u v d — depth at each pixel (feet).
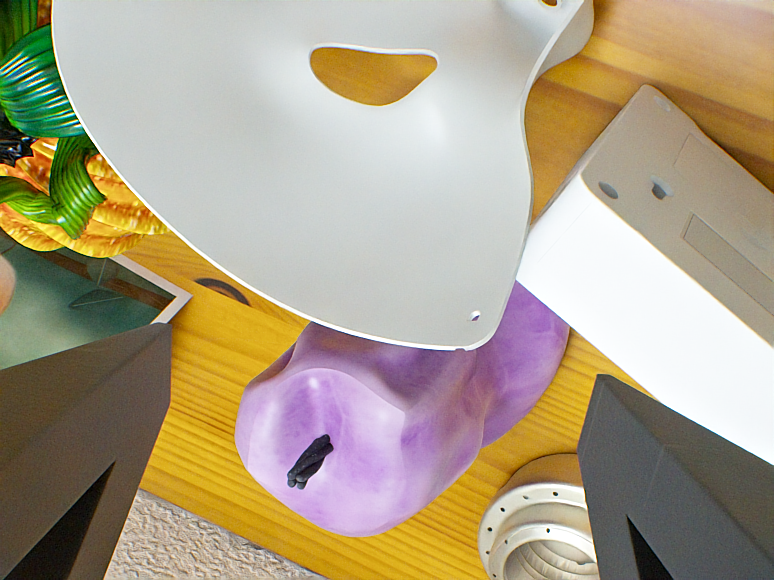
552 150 1.140
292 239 0.951
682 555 0.297
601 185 0.855
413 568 1.555
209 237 0.924
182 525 1.661
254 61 0.980
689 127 1.047
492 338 1.158
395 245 0.940
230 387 1.497
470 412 1.074
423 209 0.952
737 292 0.865
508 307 1.170
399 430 0.969
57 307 1.361
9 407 0.276
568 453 1.344
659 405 0.351
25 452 0.256
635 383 1.254
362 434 0.978
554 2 1.058
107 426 0.317
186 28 0.943
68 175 0.929
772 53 1.010
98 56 0.894
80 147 0.959
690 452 0.311
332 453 1.019
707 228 0.914
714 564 0.277
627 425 0.345
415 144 0.965
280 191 0.966
